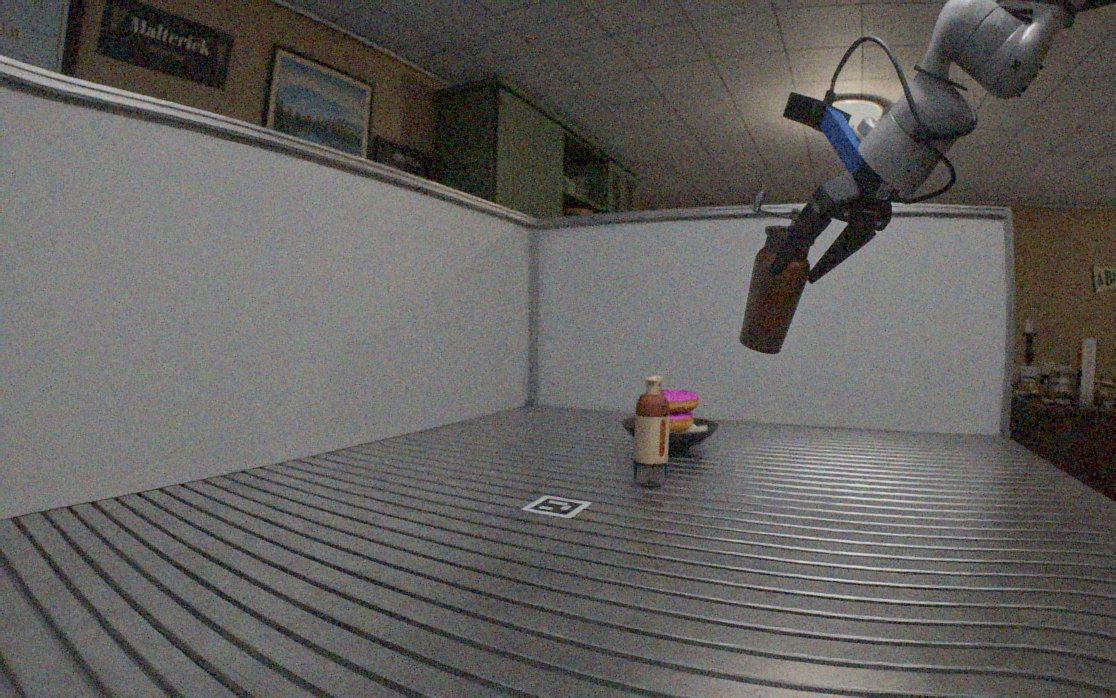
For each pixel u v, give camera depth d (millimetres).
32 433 505
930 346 1176
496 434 1207
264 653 338
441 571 507
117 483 616
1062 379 1424
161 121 643
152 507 598
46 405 524
